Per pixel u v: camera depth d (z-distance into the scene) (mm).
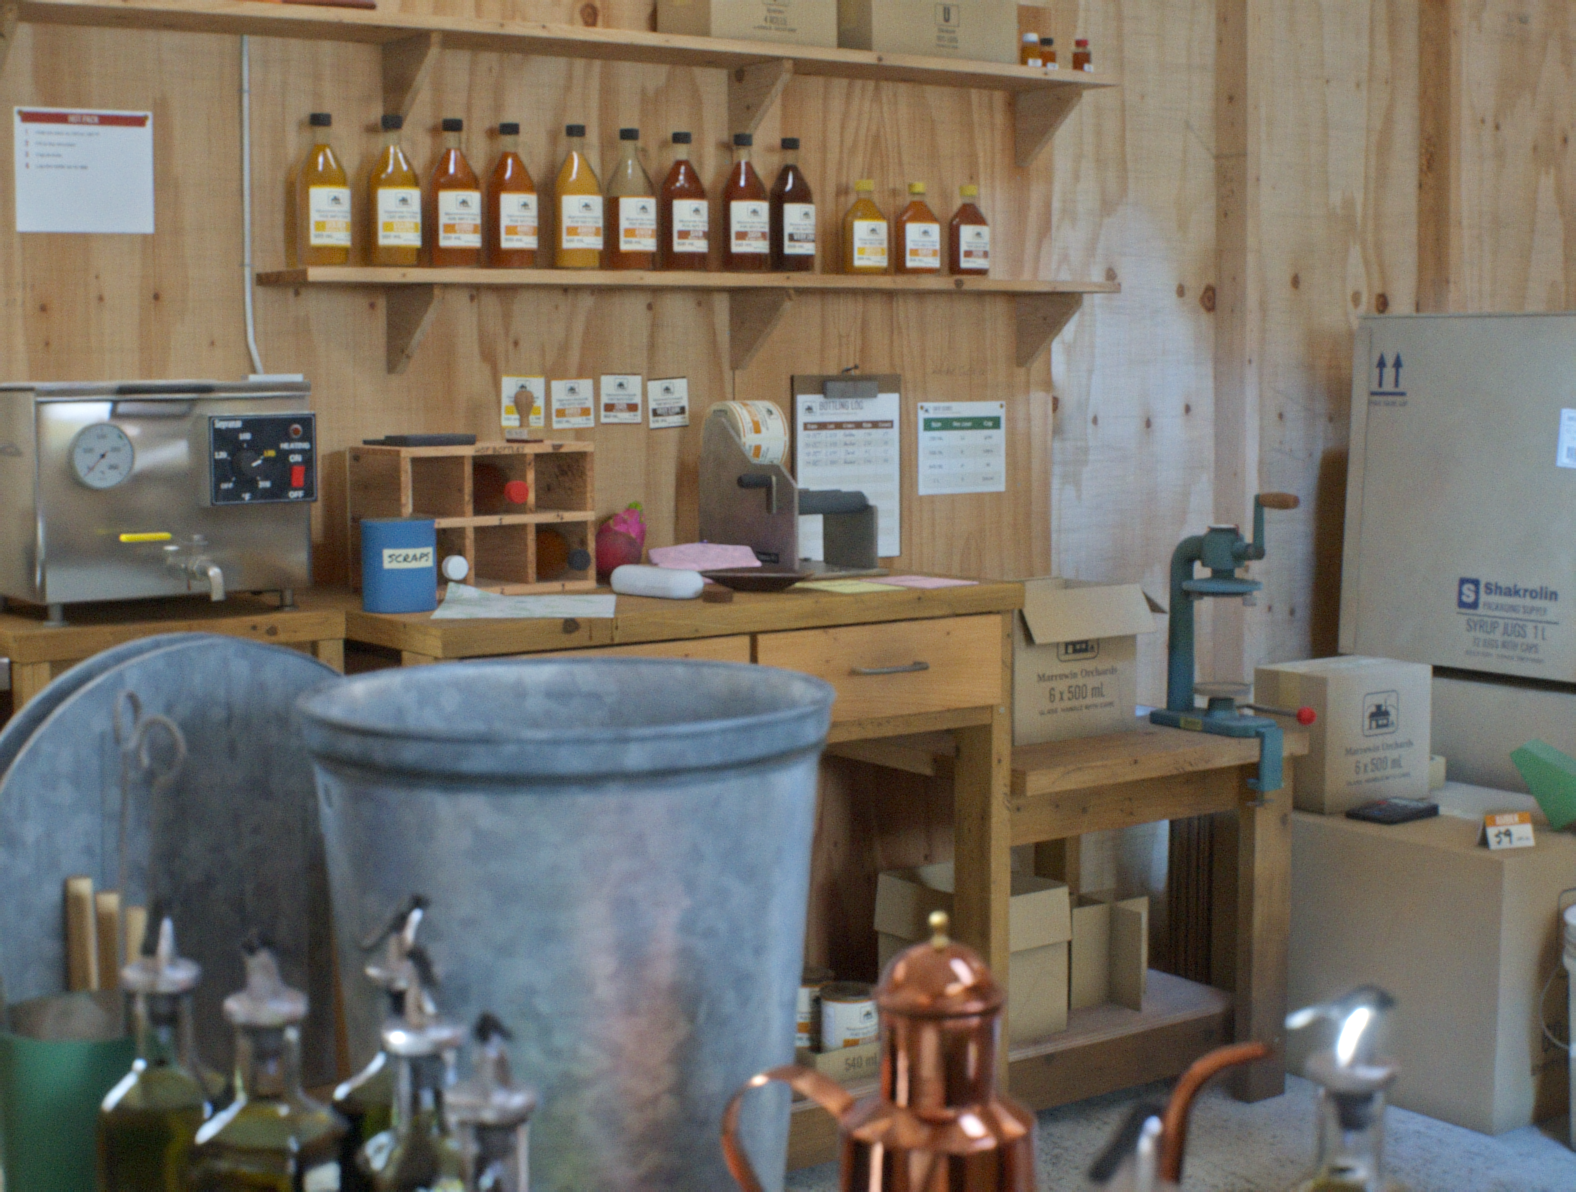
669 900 1205
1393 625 4469
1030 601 3727
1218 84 4657
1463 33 5093
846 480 4060
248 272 3417
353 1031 1279
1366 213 4947
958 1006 1009
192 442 3044
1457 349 4342
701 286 3711
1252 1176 3554
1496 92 5171
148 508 3016
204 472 3033
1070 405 4502
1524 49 5218
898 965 1026
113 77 3287
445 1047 1012
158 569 3030
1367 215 4949
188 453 3042
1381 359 4487
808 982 3689
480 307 3651
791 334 3993
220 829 1526
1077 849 4337
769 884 1251
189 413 3039
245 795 1532
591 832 1186
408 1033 1010
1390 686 4108
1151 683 4679
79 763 1463
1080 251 4488
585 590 3415
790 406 4002
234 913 1541
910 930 3825
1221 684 3923
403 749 1191
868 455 4083
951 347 4194
